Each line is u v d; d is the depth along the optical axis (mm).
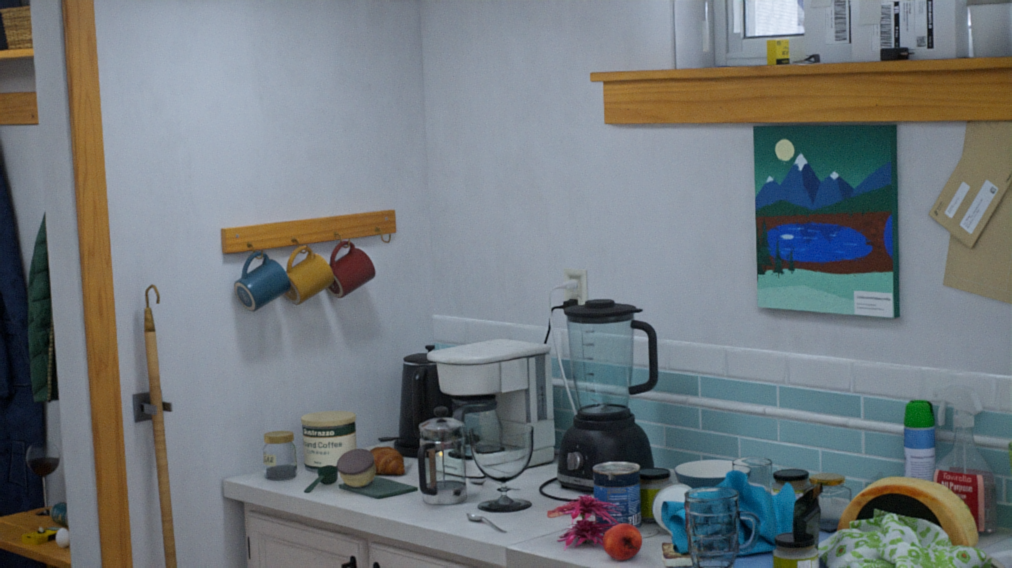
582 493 3625
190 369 3827
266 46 3915
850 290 3387
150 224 3737
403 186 4209
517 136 4023
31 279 5415
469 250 4183
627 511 3313
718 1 3730
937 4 3224
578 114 3878
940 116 3203
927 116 3222
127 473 3734
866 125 3319
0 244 5654
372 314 4167
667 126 3698
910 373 3322
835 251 3401
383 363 4198
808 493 2976
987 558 2960
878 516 3090
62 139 3612
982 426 3225
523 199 4032
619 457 3589
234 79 3862
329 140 4050
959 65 3141
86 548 3731
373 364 4178
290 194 3983
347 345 4120
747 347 3611
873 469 3409
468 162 4150
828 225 3406
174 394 3803
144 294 3737
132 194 3703
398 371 4232
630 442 3612
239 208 3890
